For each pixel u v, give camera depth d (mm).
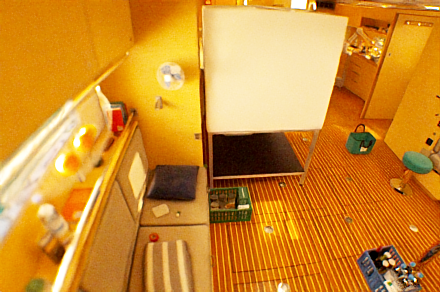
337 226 2118
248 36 1574
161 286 1189
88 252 914
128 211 1449
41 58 546
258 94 1864
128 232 1404
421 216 2137
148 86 1663
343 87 5366
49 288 702
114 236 1175
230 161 2605
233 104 1907
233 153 2726
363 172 2764
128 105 1742
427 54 2408
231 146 2842
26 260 761
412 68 3400
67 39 669
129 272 1328
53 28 589
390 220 2127
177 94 1722
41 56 546
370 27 4677
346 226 2110
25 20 476
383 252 1763
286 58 1687
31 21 497
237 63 1695
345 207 2310
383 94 3698
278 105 1936
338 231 2069
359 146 2979
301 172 2467
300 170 2471
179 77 1502
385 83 3565
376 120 3959
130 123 1794
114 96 1684
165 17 1376
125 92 1674
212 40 1578
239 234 2090
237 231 2117
